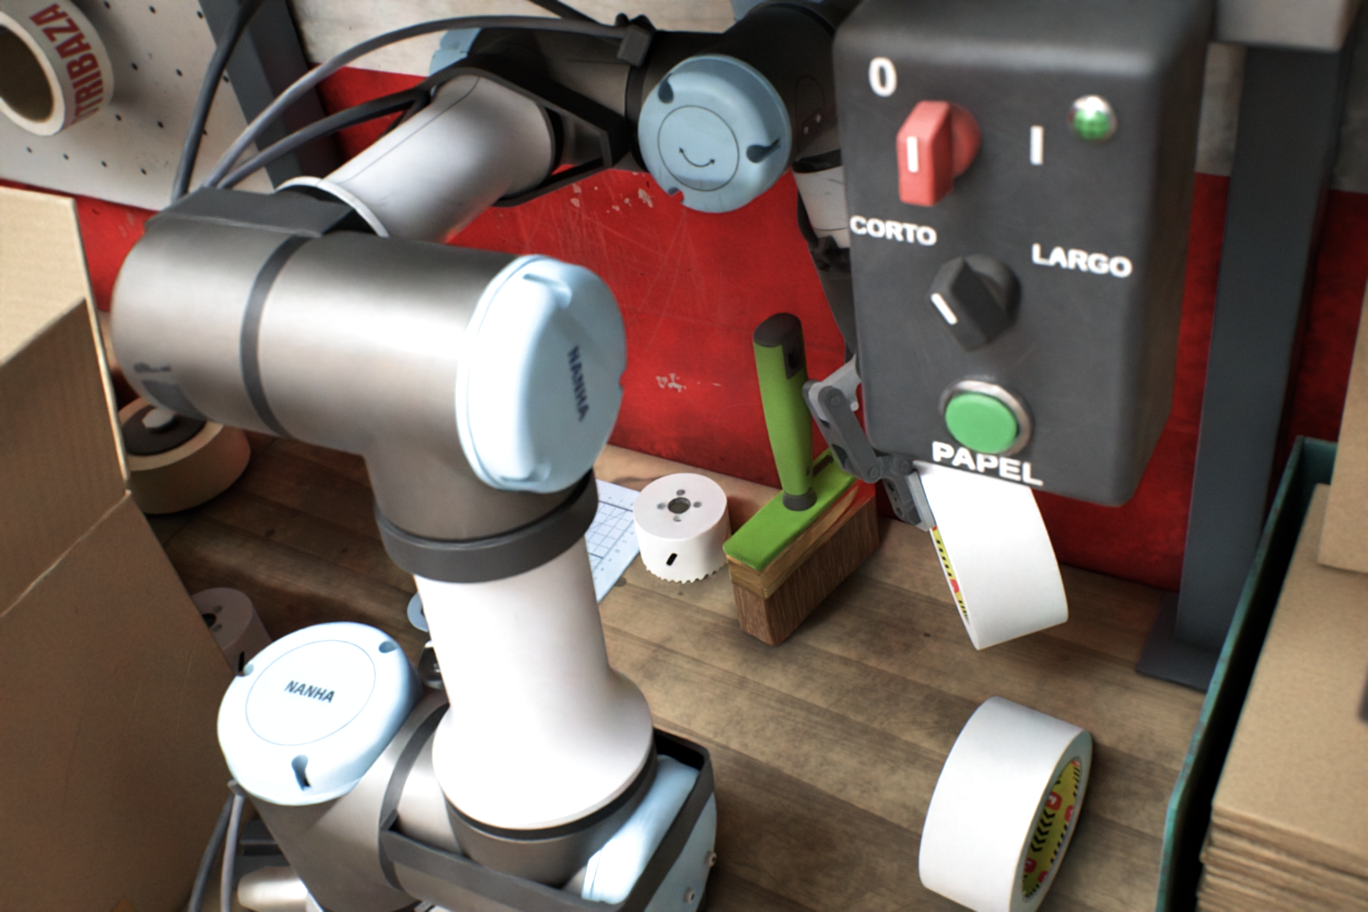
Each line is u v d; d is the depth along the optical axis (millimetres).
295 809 596
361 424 439
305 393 443
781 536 876
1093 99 376
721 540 966
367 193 524
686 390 1019
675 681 910
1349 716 595
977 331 421
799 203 708
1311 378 750
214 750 835
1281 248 658
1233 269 678
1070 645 881
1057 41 380
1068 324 431
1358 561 648
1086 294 421
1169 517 865
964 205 422
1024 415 459
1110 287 415
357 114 578
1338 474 645
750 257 900
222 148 1076
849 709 871
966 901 712
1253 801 572
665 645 935
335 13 947
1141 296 415
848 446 710
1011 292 427
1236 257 673
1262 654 627
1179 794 565
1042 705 850
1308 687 610
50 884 741
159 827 806
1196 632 851
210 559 1076
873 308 468
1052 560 707
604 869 541
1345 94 631
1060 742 701
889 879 778
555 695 509
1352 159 662
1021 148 399
